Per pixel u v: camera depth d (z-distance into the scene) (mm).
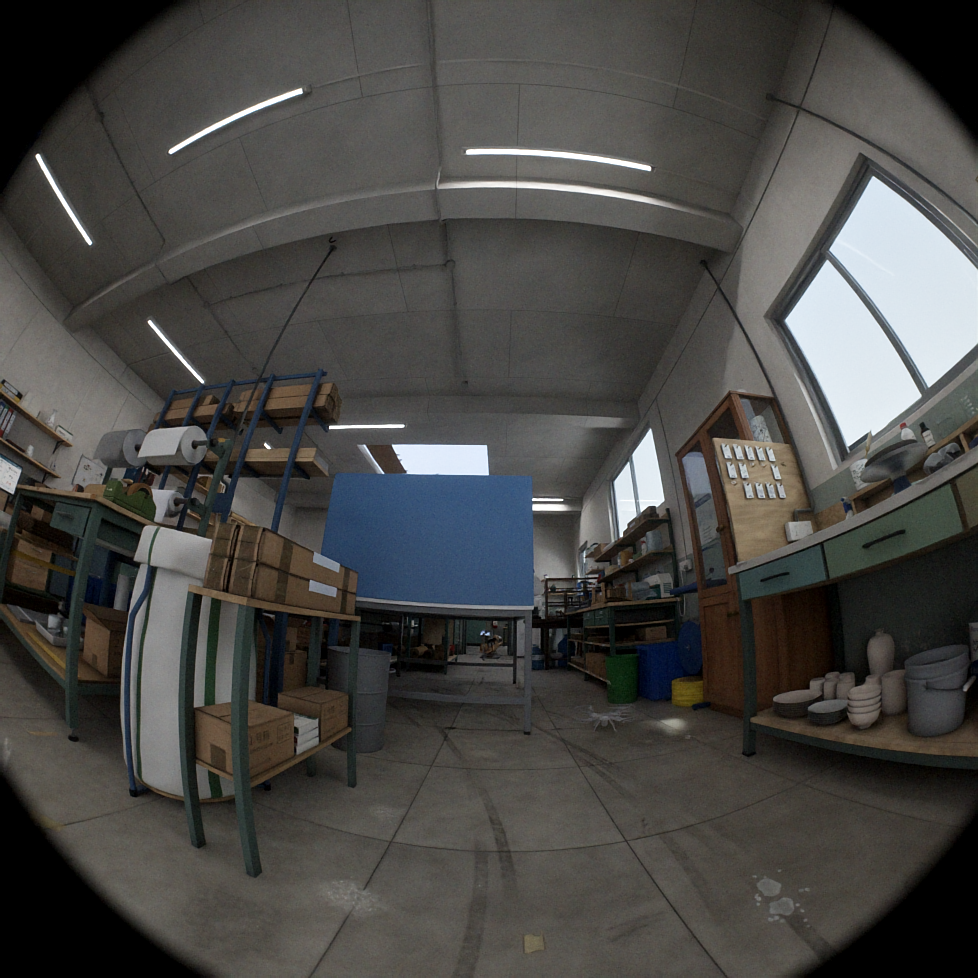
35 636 430
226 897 181
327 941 177
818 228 1019
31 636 402
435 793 851
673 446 3048
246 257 2019
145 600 559
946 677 274
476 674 3843
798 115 763
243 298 2393
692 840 477
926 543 389
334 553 1937
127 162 841
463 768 1089
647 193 1699
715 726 1292
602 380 3622
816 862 222
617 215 1730
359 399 3926
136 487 787
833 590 1112
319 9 521
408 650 3810
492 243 2198
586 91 1140
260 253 2021
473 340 3140
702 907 245
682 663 2075
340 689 1198
